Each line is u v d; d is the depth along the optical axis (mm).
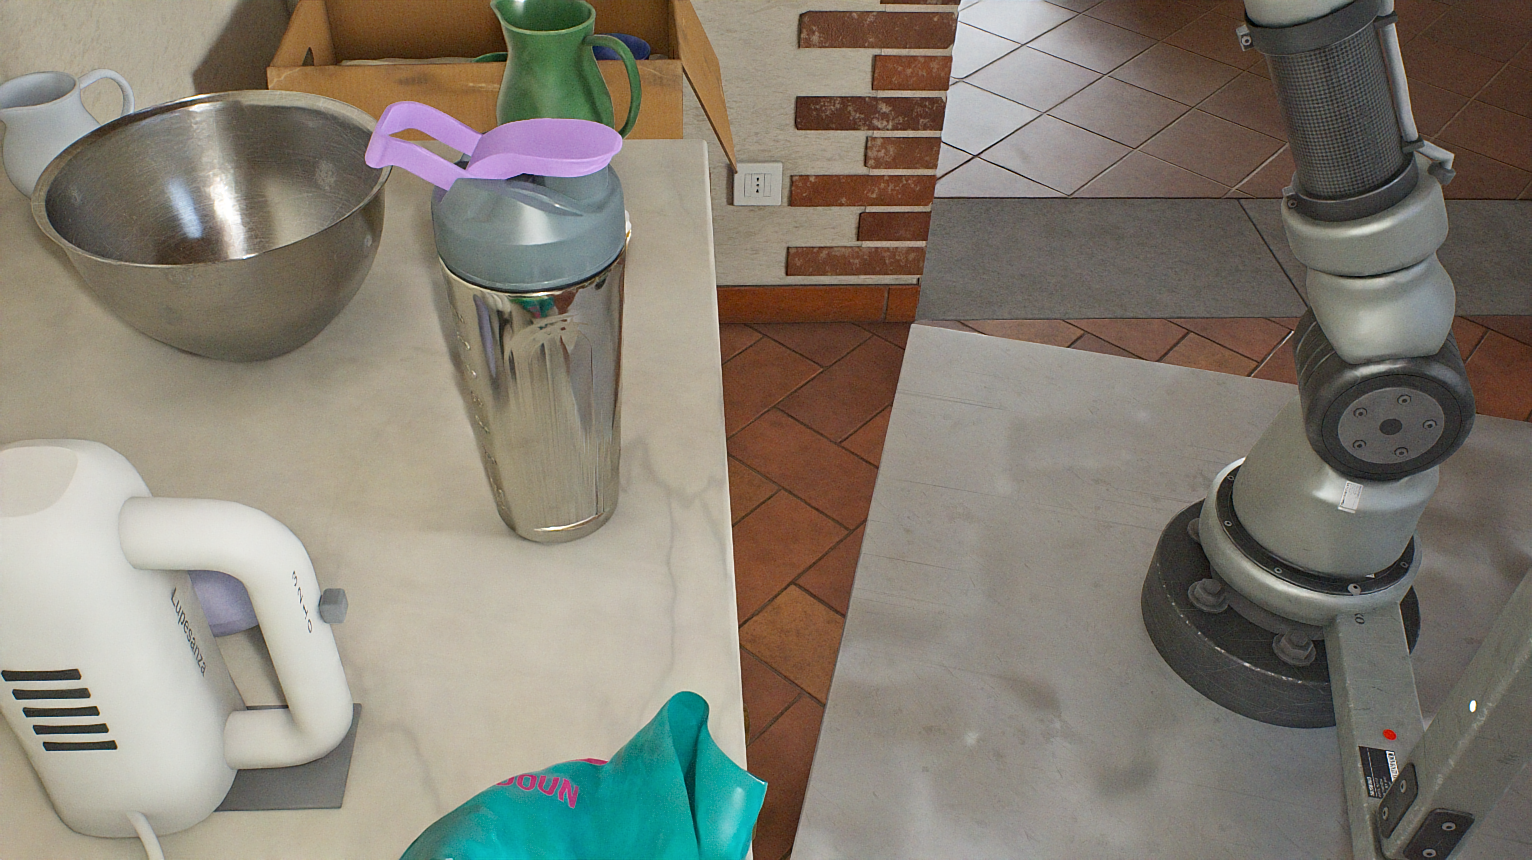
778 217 2257
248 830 585
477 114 1544
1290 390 1048
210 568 506
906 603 860
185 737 557
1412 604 812
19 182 932
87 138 827
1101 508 935
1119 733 785
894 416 1006
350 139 873
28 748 539
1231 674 783
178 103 867
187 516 500
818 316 2400
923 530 912
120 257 848
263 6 1829
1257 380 1056
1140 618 856
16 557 468
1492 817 746
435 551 721
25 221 964
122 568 496
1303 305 2510
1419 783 595
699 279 932
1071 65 3297
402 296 905
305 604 530
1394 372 659
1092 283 2542
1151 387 1044
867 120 2136
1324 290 663
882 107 2121
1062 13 3551
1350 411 680
